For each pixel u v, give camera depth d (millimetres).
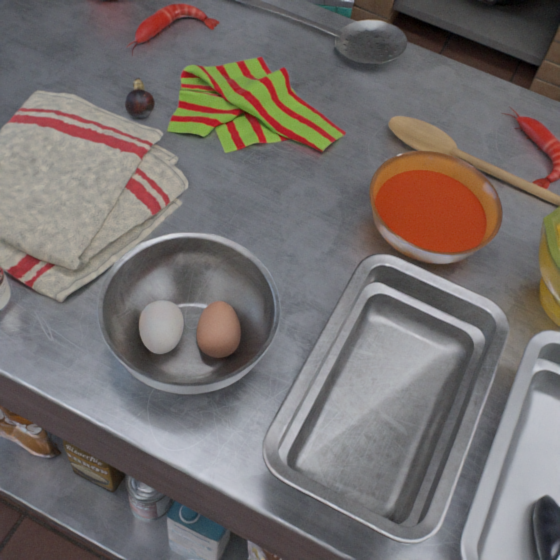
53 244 739
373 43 1029
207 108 922
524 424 726
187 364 722
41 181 793
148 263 736
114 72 948
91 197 788
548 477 698
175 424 688
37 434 1244
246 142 898
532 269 840
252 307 741
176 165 870
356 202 868
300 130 908
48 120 843
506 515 673
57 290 738
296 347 749
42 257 742
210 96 920
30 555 1434
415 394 733
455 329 755
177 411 696
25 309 739
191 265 755
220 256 746
